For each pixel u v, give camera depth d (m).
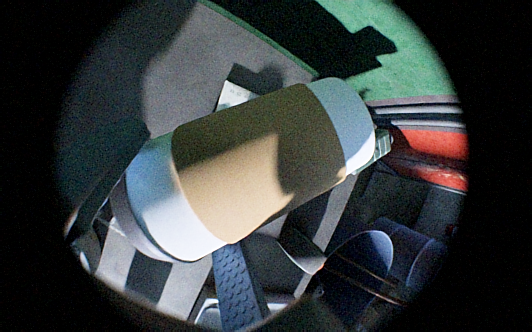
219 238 0.069
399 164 1.093
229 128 0.065
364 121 0.064
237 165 0.061
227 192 0.061
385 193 1.715
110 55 0.188
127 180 0.064
